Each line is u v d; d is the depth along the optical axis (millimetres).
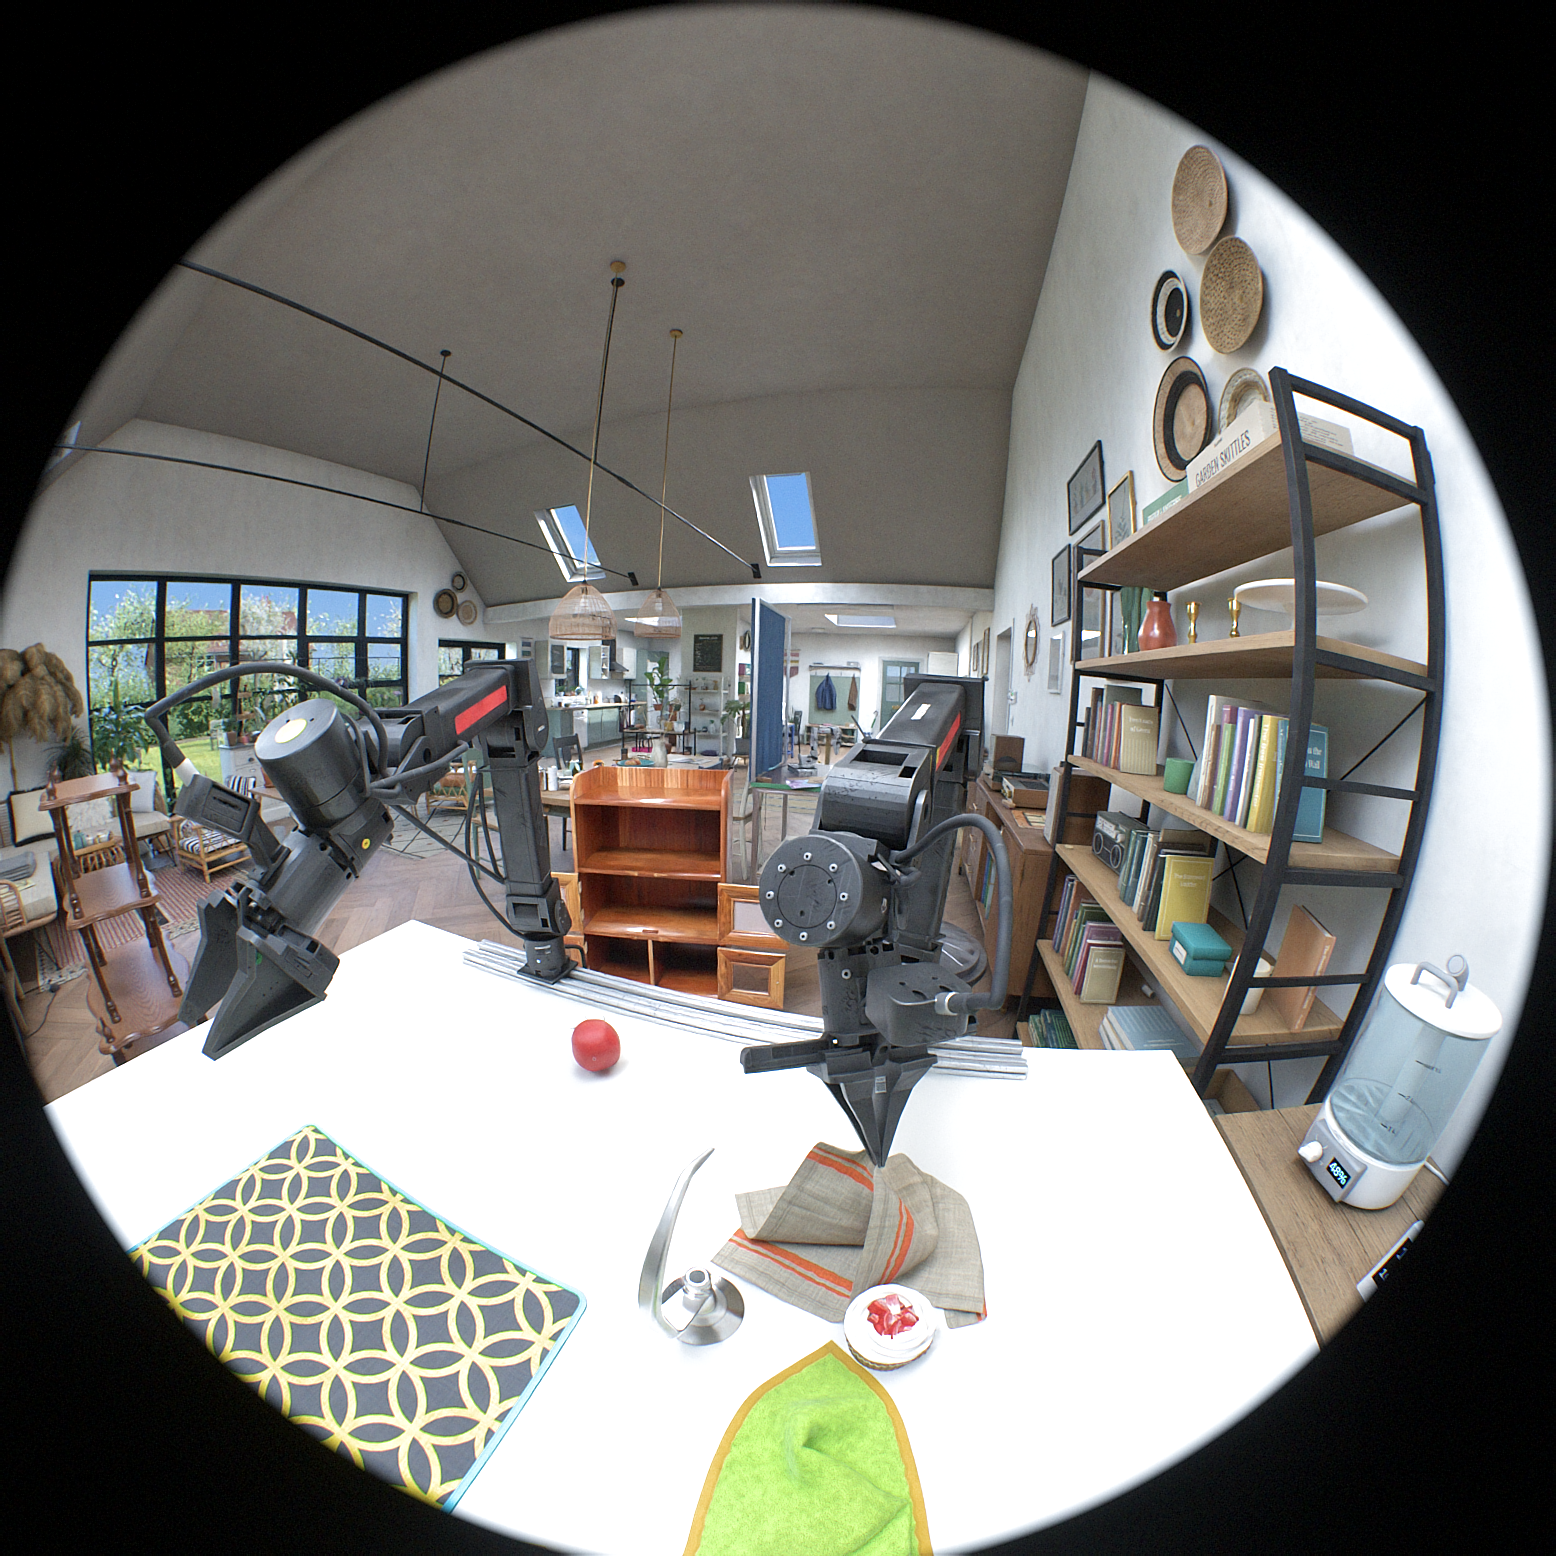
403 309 2296
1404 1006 276
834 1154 317
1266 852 550
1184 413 1114
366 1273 234
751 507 5435
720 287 2675
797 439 4645
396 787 306
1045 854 1781
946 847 540
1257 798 632
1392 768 516
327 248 1435
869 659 11705
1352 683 621
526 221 1797
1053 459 2748
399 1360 174
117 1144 204
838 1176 316
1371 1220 222
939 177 1520
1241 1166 399
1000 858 231
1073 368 2071
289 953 204
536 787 635
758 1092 537
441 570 6522
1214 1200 299
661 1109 501
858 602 5975
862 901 269
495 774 595
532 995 691
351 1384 139
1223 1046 580
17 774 1517
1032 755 3565
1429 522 332
